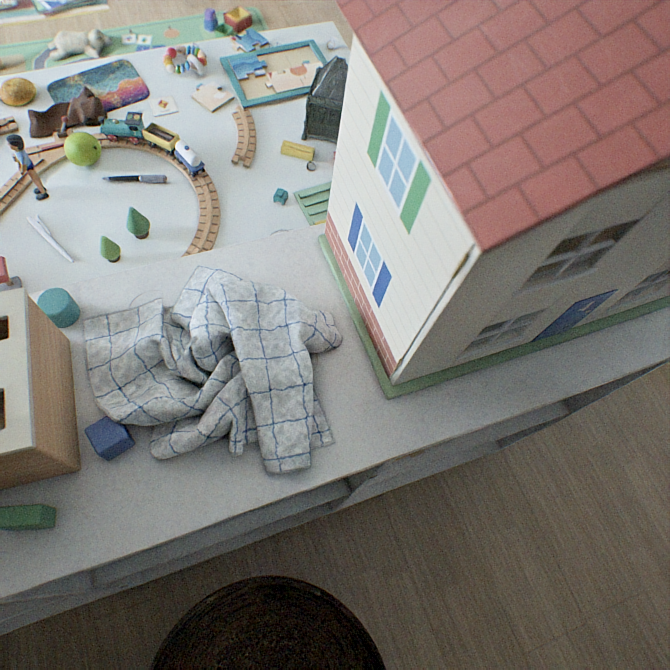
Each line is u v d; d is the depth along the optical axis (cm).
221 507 55.5
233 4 219.7
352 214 57.8
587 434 147.4
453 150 32.9
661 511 139.3
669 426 150.6
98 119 99.6
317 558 127.3
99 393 59.3
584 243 41.4
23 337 48.5
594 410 150.8
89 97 107.3
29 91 106.5
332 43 124.3
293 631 119.5
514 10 33.5
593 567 131.6
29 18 204.8
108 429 54.4
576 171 29.4
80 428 57.9
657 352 68.6
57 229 94.8
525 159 30.8
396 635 121.4
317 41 124.2
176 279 67.3
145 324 62.2
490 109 32.5
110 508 54.5
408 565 128.3
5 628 108.6
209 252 69.6
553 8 32.4
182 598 121.0
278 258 70.1
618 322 68.9
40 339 52.3
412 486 136.8
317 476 57.7
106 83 111.9
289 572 125.4
